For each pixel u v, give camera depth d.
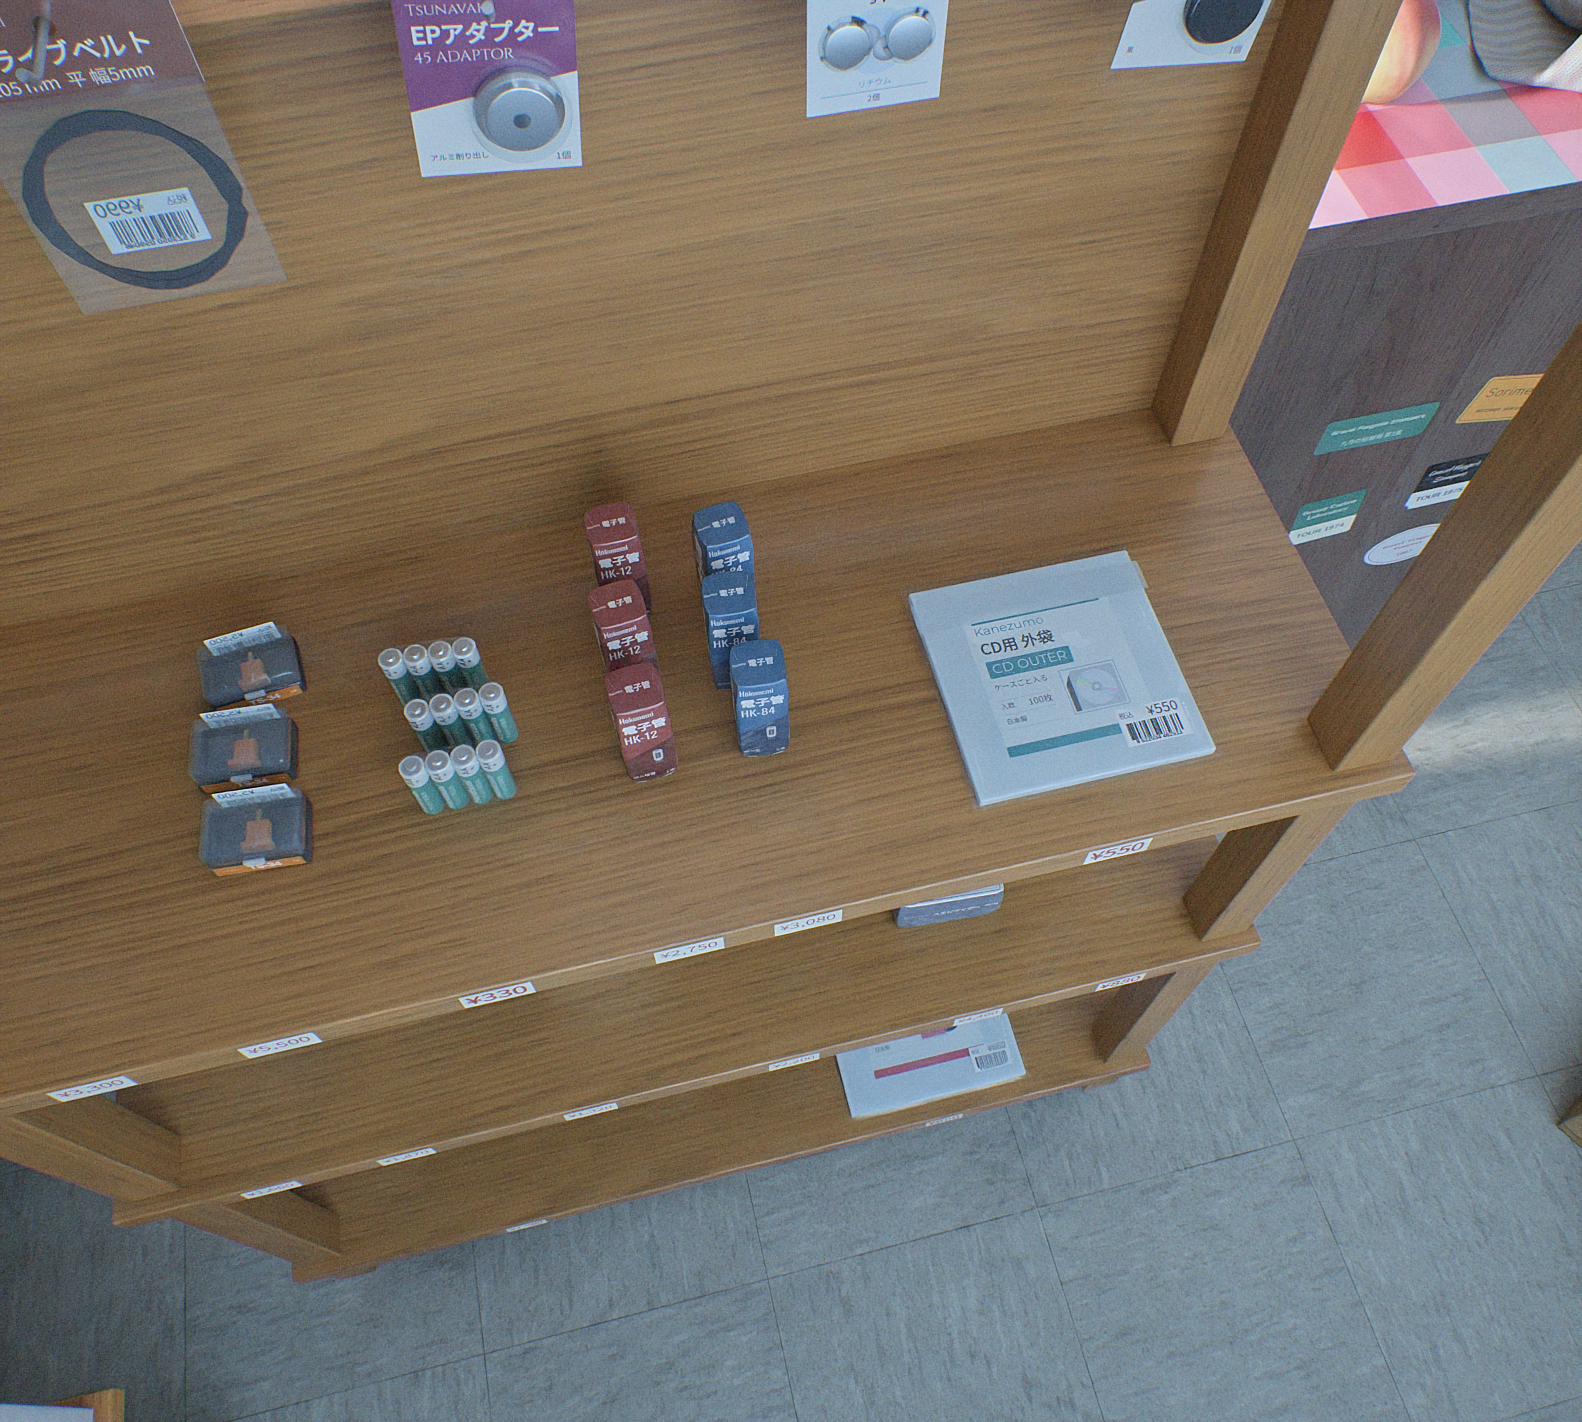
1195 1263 1.379
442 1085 0.982
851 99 0.578
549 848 0.754
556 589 0.846
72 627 0.832
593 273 0.707
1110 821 0.762
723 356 0.783
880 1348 1.339
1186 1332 1.346
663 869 0.747
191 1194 0.943
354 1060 0.991
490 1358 1.335
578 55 0.599
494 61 0.525
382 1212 1.294
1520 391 1.119
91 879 0.745
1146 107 0.701
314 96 0.586
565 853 0.752
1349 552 1.291
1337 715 0.758
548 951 0.723
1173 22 0.587
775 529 0.870
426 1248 1.278
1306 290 0.943
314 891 0.741
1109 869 1.069
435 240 0.665
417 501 0.827
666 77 0.619
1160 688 0.798
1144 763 0.773
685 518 0.875
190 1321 1.353
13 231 0.606
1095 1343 1.341
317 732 0.793
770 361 0.796
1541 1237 1.392
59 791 0.773
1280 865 0.910
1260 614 0.835
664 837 0.757
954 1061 1.360
